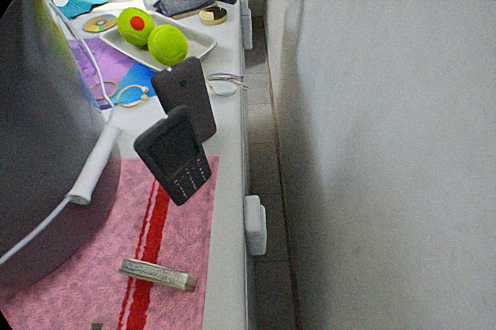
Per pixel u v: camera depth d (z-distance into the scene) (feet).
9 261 0.570
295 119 2.557
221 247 0.862
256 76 5.718
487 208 0.466
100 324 0.711
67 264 0.823
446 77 0.552
